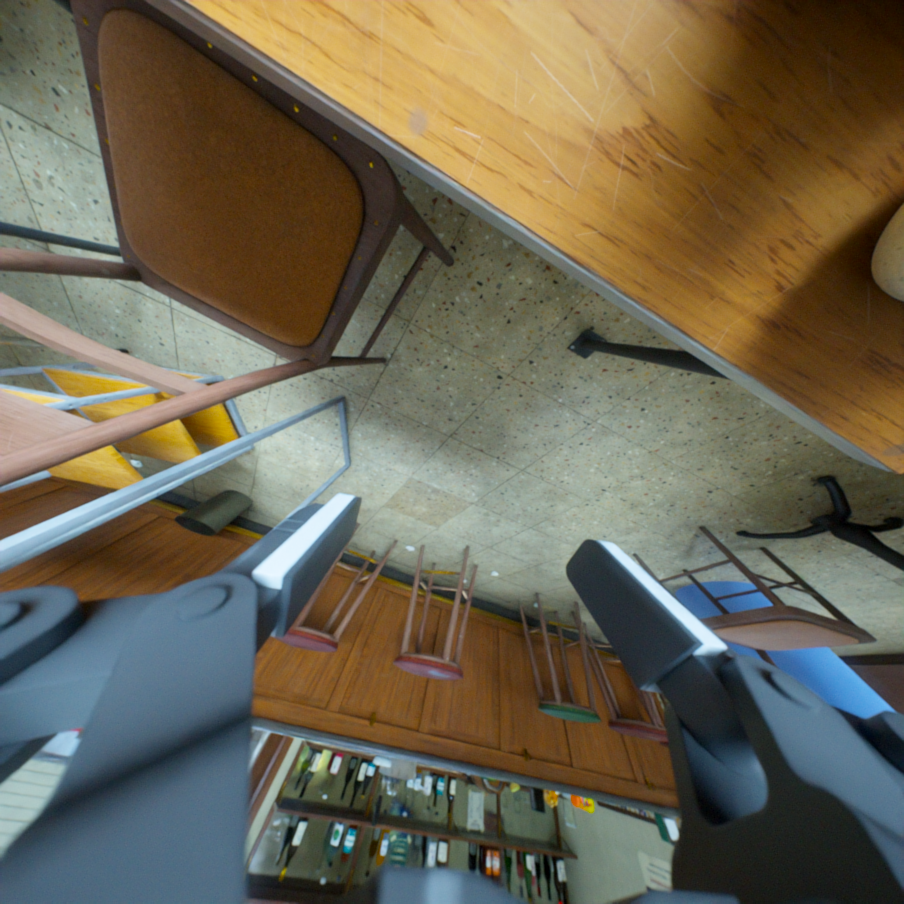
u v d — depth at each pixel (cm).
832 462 88.2
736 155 10.1
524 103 10.1
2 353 116.9
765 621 88.9
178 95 28.1
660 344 72.7
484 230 62.4
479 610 198.7
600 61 9.2
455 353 83.8
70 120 61.1
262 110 28.1
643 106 9.7
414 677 159.3
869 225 10.7
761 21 8.3
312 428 117.4
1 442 21.0
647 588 6.0
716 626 97.7
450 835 225.2
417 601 198.8
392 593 194.8
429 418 103.1
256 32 10.0
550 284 67.5
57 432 23.5
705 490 105.2
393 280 72.6
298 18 9.6
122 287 86.8
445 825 239.4
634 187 11.1
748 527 115.4
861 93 8.8
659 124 9.9
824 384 14.9
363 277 38.6
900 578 121.9
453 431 105.5
